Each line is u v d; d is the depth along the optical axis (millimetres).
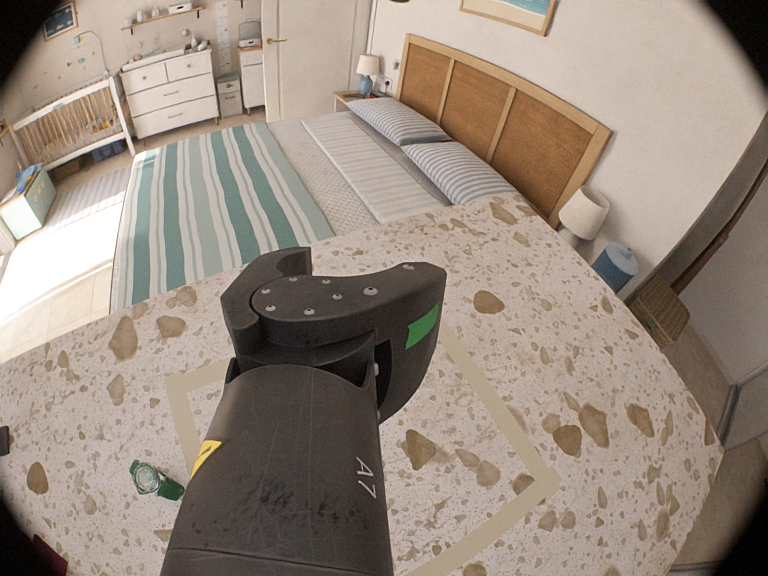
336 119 1806
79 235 1737
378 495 78
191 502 58
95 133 2070
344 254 657
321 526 57
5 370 341
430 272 173
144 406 401
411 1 1577
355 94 2270
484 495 397
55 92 1708
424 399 486
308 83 2297
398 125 1619
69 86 1788
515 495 398
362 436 91
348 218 1234
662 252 940
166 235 1060
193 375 452
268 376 96
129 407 393
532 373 536
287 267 181
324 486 66
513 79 1227
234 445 72
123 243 1005
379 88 2343
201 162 1398
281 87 2214
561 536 353
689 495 373
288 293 131
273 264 160
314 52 2092
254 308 118
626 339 614
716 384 1615
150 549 270
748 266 1355
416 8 1576
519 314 618
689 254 1856
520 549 343
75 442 327
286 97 2307
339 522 60
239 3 2251
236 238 1091
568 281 703
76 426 343
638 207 983
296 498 60
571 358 565
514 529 364
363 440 90
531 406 495
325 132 1679
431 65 1680
